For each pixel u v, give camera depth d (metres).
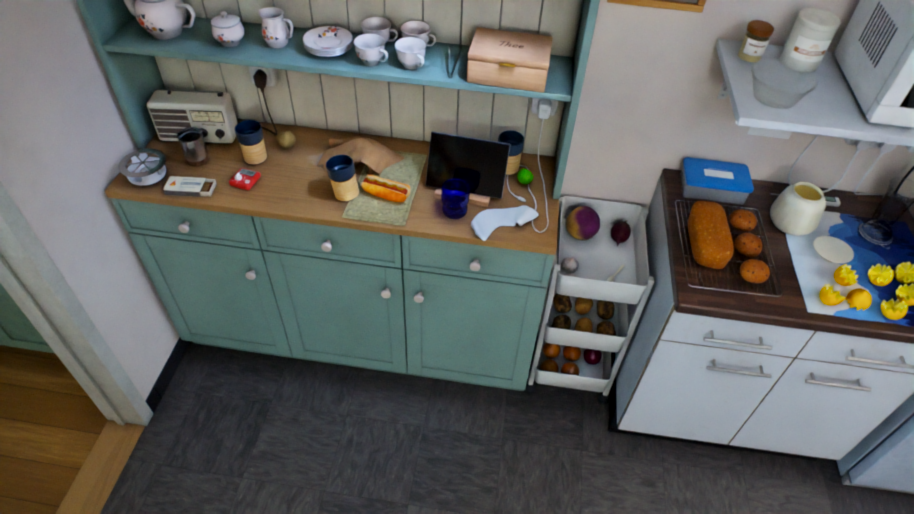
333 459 2.312
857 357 1.747
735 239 1.837
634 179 2.160
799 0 1.648
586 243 2.213
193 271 2.170
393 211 1.898
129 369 2.212
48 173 1.700
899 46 1.366
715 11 1.701
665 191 2.024
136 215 1.994
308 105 2.098
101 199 1.939
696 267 1.799
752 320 1.707
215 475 2.252
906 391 1.876
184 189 1.900
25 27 1.552
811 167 2.022
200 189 1.904
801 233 1.872
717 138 1.994
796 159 2.008
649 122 1.986
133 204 1.951
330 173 1.839
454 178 1.939
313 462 2.301
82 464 2.256
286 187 1.957
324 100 2.074
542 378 2.423
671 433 2.243
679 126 1.981
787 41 1.615
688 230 1.864
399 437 2.381
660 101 1.926
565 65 1.803
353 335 2.321
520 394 2.528
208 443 2.332
